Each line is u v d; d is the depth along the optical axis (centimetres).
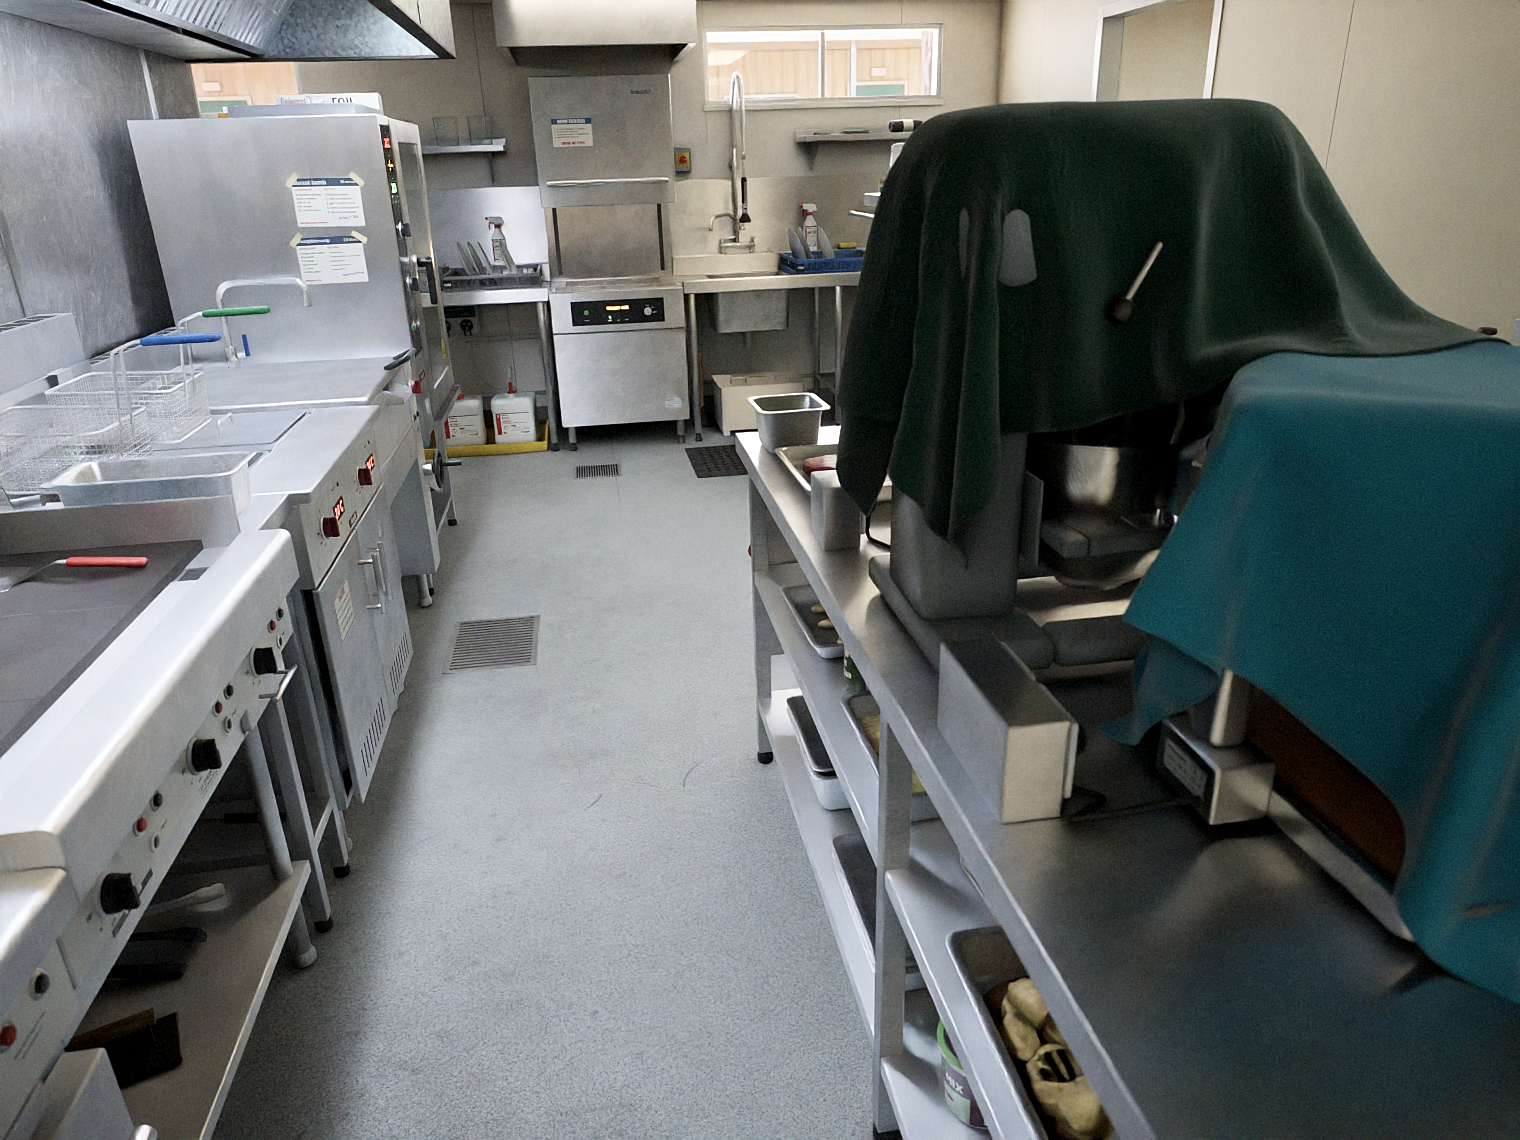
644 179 521.9
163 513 177.2
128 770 116.2
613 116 515.6
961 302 114.3
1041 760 96.7
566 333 607.2
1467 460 75.4
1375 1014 76.2
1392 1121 67.9
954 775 107.2
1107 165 106.7
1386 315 108.6
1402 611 82.0
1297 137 112.7
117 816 112.8
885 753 138.5
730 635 347.0
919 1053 159.3
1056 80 530.4
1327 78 341.0
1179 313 108.2
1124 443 133.6
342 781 231.5
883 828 143.3
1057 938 84.6
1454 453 75.9
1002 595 129.7
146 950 183.0
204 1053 161.1
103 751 113.4
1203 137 106.7
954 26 588.2
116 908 113.7
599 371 557.7
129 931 125.6
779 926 215.0
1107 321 112.2
